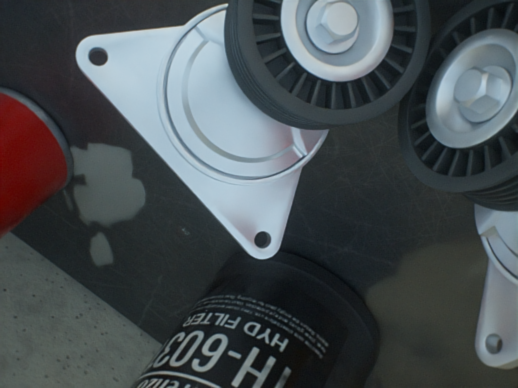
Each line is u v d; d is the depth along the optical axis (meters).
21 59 0.313
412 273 0.279
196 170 0.204
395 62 0.193
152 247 0.358
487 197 0.179
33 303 0.409
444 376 0.309
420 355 0.308
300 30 0.179
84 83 0.303
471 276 0.264
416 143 0.191
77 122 0.323
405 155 0.191
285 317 0.274
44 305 0.411
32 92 0.325
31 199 0.322
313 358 0.267
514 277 0.181
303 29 0.182
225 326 0.270
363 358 0.294
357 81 0.188
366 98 0.188
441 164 0.181
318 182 0.272
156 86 0.199
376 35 0.184
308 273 0.294
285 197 0.212
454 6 0.202
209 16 0.200
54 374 0.389
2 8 0.298
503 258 0.184
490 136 0.165
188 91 0.193
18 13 0.295
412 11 0.189
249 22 0.174
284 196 0.211
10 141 0.309
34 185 0.320
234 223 0.207
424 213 0.256
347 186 0.266
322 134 0.210
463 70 0.183
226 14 0.194
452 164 0.176
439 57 0.196
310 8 0.184
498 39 0.172
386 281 0.289
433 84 0.188
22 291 0.411
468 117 0.179
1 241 0.425
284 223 0.212
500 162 0.169
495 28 0.180
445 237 0.258
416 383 0.322
